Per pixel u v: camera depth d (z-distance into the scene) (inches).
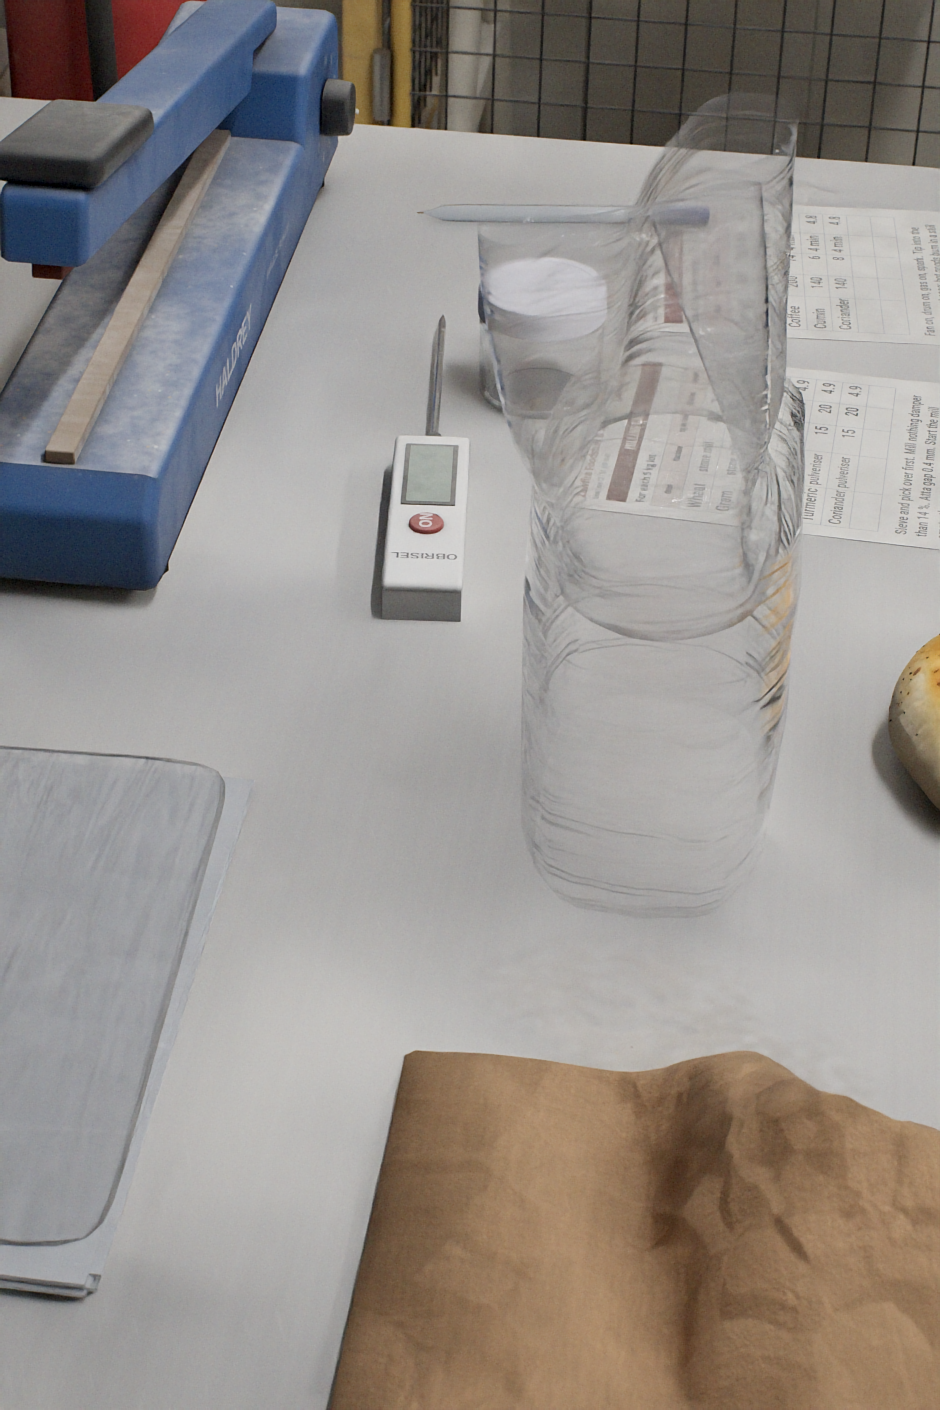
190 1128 34.13
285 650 42.47
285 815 39.18
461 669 42.17
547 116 124.17
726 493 46.44
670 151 57.32
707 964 36.81
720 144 123.86
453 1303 31.29
